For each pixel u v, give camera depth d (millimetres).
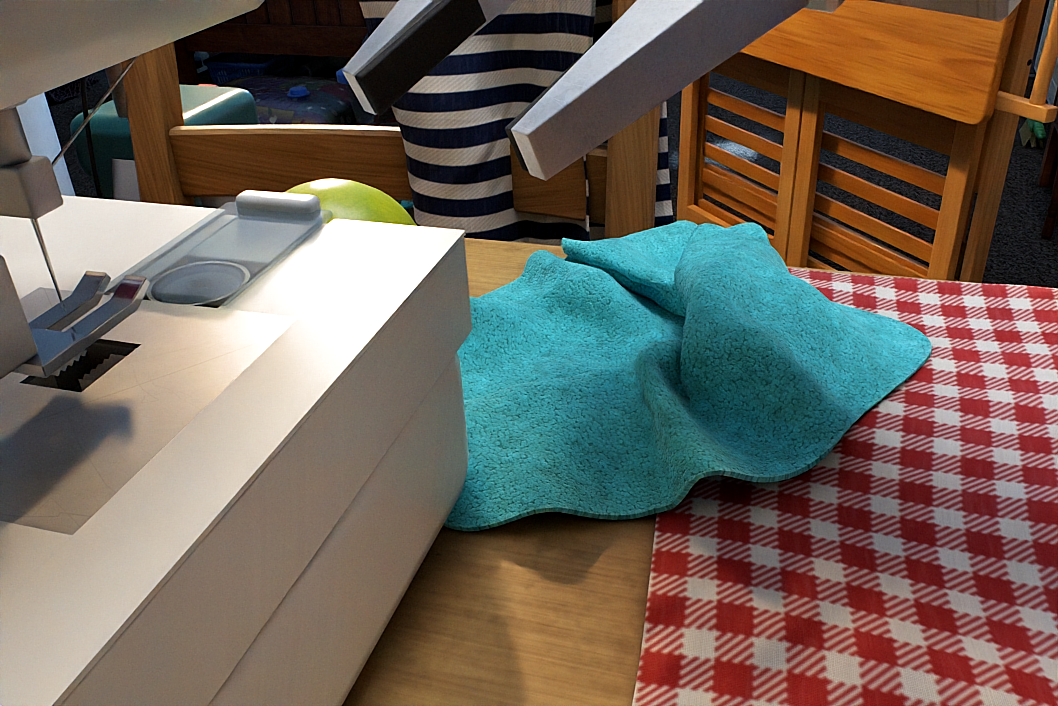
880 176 2543
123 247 245
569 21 560
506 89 598
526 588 256
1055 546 259
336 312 210
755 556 259
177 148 664
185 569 146
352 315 208
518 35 585
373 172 653
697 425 292
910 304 379
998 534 264
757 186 1932
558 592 254
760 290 336
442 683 230
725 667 228
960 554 259
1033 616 239
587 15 548
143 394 184
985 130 1386
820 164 1730
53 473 164
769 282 341
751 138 1886
